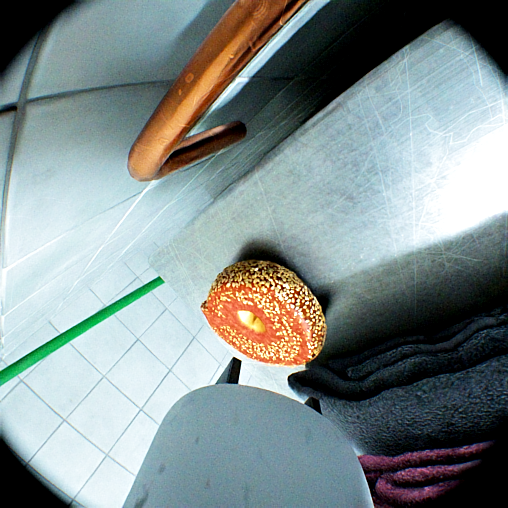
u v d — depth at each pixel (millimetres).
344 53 350
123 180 205
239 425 68
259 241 191
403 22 402
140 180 123
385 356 172
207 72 80
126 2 65
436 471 119
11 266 175
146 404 801
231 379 101
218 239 206
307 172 151
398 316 178
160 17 81
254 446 63
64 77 75
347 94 124
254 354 209
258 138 570
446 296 156
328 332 212
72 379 691
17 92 65
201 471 55
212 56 76
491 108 100
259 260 201
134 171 117
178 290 264
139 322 891
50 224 169
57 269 288
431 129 116
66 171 128
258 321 199
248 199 177
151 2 72
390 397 147
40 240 179
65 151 113
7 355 584
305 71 302
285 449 64
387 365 173
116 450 690
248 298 178
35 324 534
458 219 131
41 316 504
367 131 128
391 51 704
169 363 907
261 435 66
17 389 590
